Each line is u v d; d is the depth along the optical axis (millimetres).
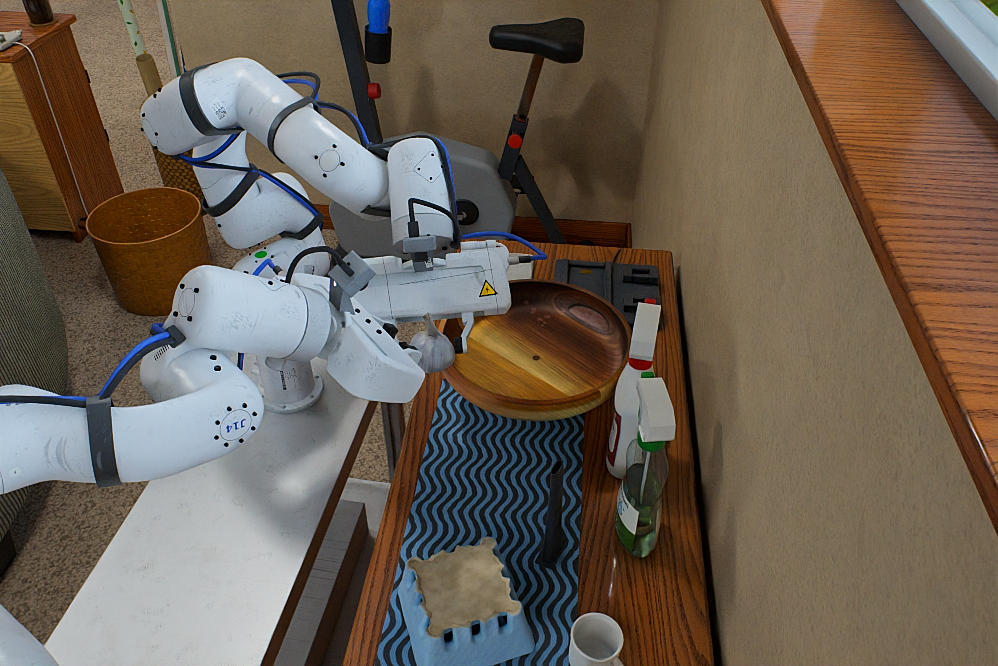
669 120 1989
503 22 2599
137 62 2820
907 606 496
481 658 934
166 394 722
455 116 2821
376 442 2302
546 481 1163
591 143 2832
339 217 2698
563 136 2826
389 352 832
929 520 475
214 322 713
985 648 405
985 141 633
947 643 444
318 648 1601
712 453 1144
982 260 507
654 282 1504
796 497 737
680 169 1714
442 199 988
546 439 1226
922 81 724
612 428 1144
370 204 1020
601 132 2802
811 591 676
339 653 1653
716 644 1028
